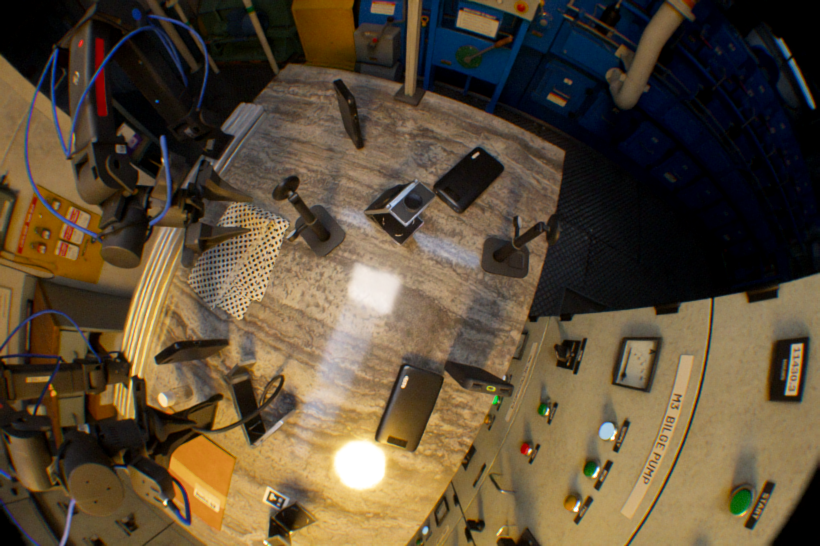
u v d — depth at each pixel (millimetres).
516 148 524
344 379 427
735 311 112
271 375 425
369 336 443
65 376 180
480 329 446
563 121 1470
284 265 466
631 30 637
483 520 364
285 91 560
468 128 532
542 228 305
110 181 171
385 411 396
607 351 315
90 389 235
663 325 220
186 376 417
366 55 1305
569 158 1468
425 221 485
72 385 192
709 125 647
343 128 529
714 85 459
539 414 401
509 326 447
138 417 177
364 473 390
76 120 109
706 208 1179
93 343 781
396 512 370
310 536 349
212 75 1673
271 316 447
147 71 206
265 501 365
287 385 422
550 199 499
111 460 107
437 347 440
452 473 390
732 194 810
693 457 96
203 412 371
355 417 413
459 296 457
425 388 402
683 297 1275
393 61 1317
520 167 513
